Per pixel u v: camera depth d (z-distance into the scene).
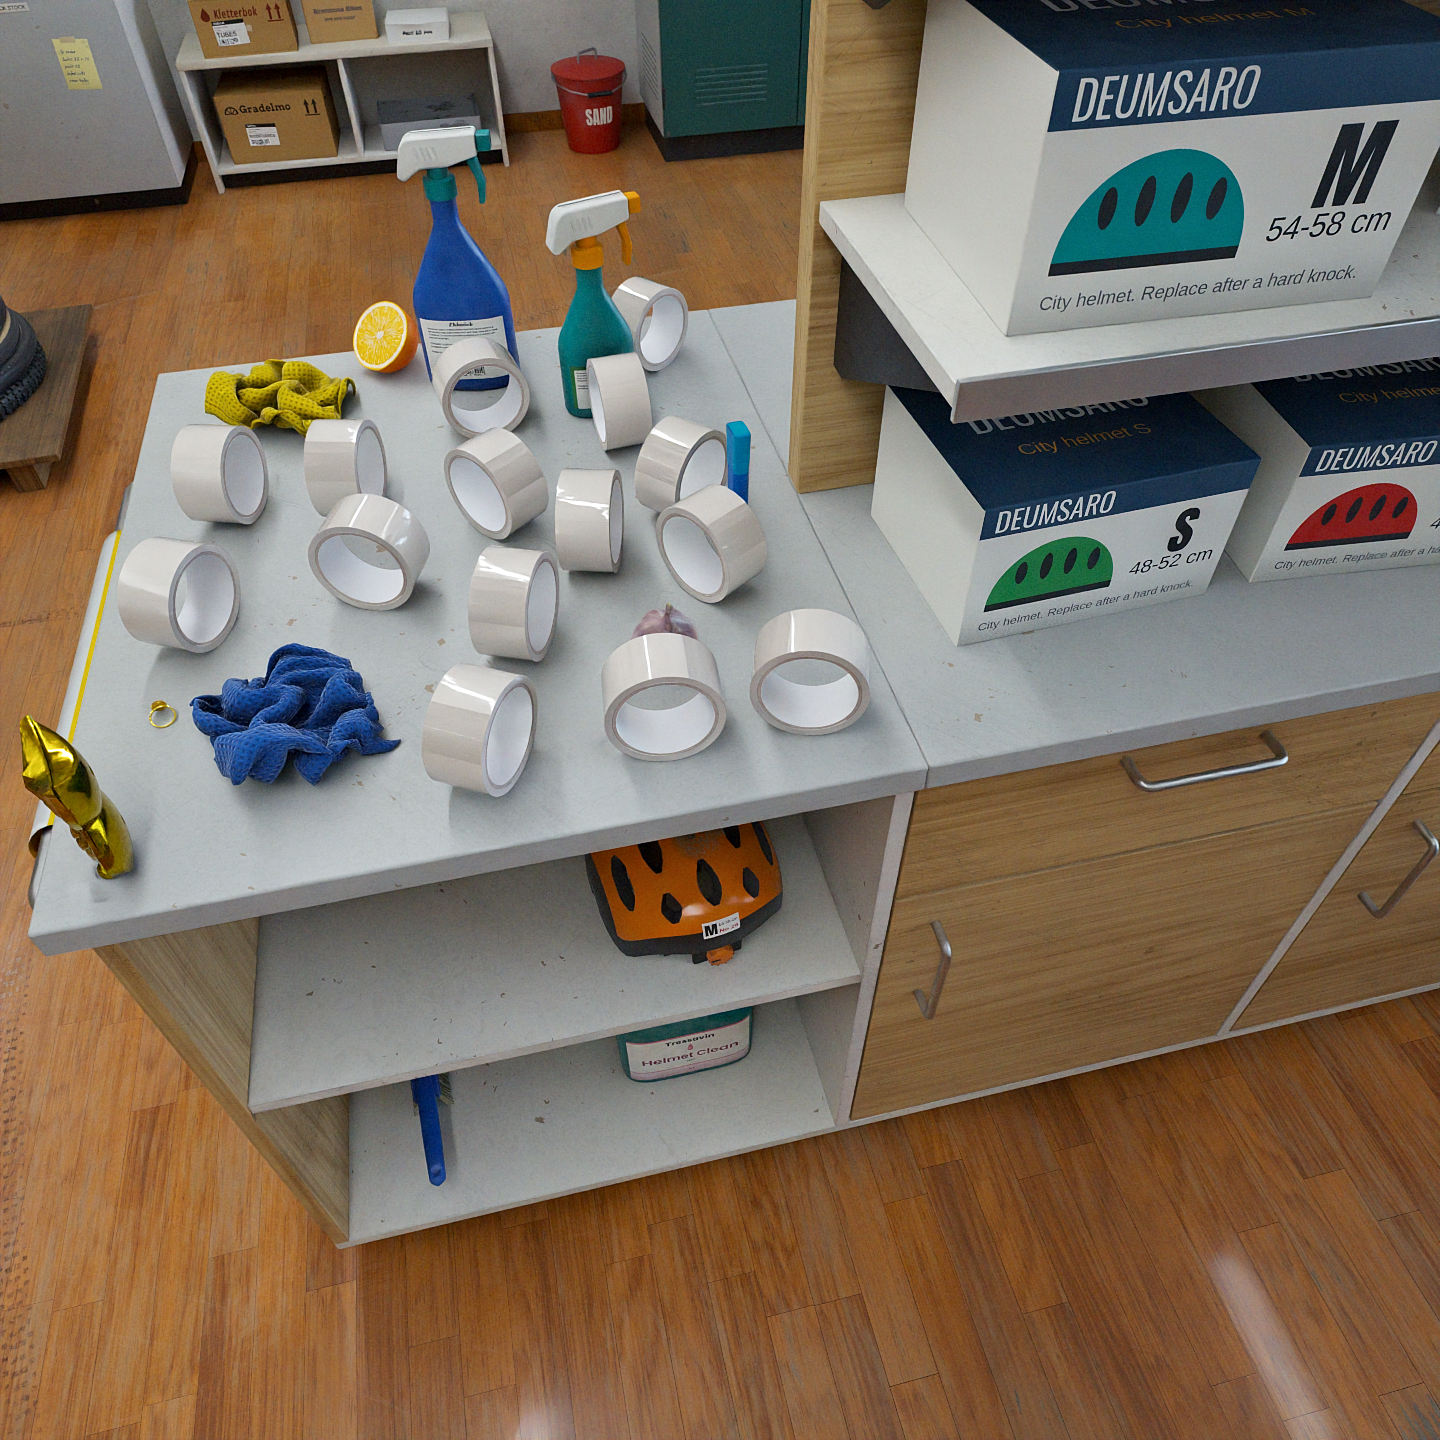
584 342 1.139
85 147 3.555
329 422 1.030
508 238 3.595
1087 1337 1.363
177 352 3.092
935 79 0.781
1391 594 0.990
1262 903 1.246
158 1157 1.527
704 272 3.410
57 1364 1.352
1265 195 0.694
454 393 1.244
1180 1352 1.350
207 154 3.774
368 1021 1.122
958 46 0.736
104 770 0.858
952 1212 1.467
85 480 2.662
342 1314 1.388
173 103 3.814
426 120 3.885
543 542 1.053
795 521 1.073
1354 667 0.925
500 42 4.031
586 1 4.000
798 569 1.022
